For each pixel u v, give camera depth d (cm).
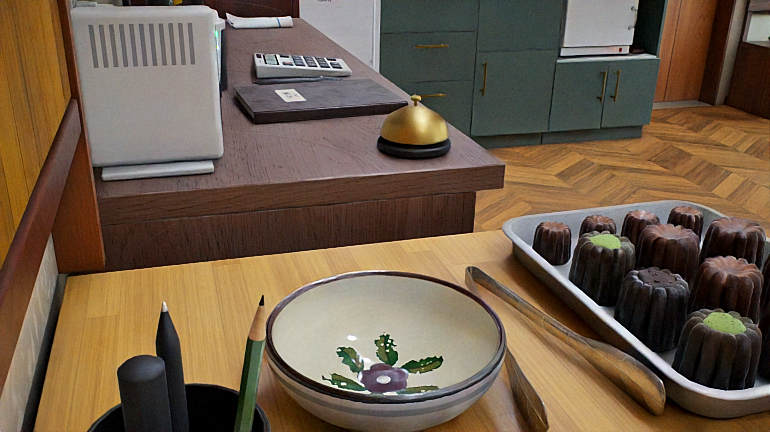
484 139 382.9
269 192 72.7
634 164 365.7
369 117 96.1
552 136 394.3
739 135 418.9
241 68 124.3
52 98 48.5
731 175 352.8
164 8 69.4
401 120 80.0
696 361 48.2
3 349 27.8
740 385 47.3
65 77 55.8
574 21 368.7
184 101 72.5
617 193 326.7
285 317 50.0
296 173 75.0
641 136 413.0
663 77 480.6
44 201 39.5
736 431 46.1
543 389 49.8
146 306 59.1
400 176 76.2
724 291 54.8
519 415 47.2
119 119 71.3
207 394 33.1
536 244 67.0
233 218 72.6
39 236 37.2
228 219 72.5
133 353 52.9
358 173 75.4
